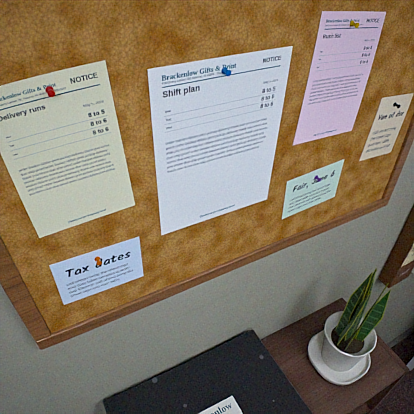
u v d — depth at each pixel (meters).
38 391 0.748
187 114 0.500
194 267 0.720
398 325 1.923
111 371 0.831
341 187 0.796
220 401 0.870
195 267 0.722
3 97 0.378
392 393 1.926
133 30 0.402
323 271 1.040
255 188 0.661
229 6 0.436
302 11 0.487
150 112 0.473
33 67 0.376
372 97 0.664
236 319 0.966
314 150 0.677
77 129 0.440
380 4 0.540
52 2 0.347
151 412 0.849
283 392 0.884
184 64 0.454
